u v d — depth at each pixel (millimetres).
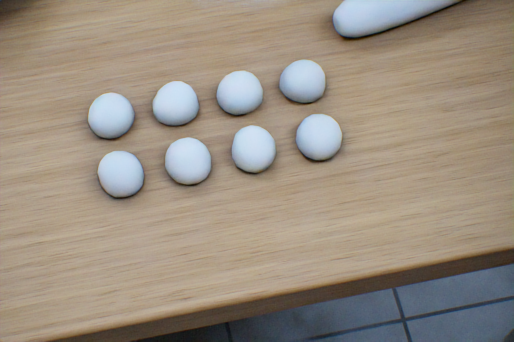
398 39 986
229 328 1704
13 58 974
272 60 974
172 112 921
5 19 995
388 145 931
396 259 878
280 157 924
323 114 925
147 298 860
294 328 1704
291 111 947
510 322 1711
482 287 1740
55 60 973
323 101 953
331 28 992
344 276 871
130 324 853
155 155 925
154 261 876
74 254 879
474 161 923
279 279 869
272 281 868
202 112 946
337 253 880
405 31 990
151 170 918
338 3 1006
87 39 984
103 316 853
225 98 930
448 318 1714
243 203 902
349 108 949
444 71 969
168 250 881
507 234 890
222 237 887
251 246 883
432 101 953
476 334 1701
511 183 913
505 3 1007
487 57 977
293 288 866
